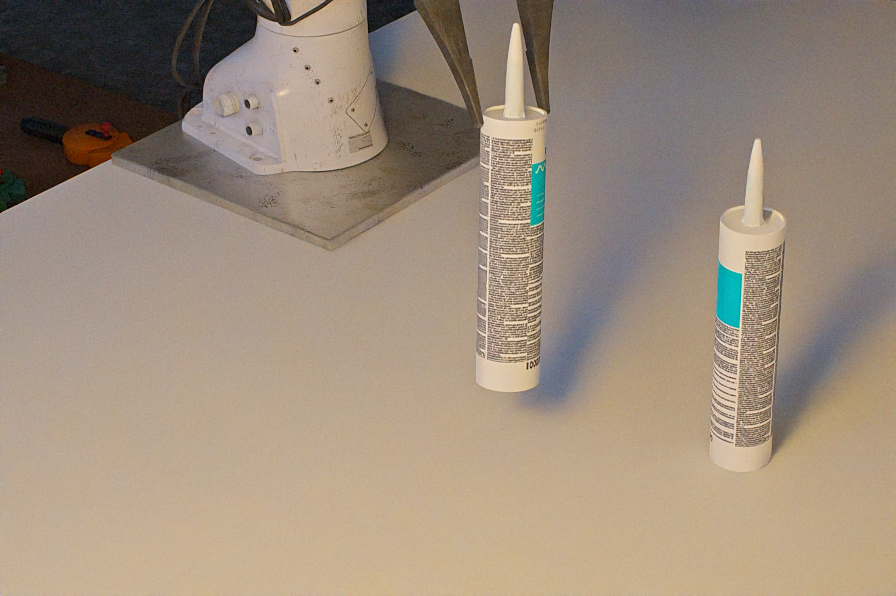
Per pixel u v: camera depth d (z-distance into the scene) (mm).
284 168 2173
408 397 1836
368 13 4477
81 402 1841
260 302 1979
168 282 2015
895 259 2020
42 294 2001
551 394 1835
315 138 2163
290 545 1660
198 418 1815
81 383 1867
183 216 2127
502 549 1649
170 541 1668
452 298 1977
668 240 2062
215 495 1719
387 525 1679
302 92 2143
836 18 2511
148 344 1920
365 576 1624
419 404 1826
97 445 1784
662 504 1695
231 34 4400
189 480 1738
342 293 1990
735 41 2461
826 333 1910
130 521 1691
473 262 2034
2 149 3515
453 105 2301
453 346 1905
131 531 1680
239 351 1906
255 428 1800
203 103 2256
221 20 4463
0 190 3322
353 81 2158
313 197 2127
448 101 2341
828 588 1599
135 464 1759
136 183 2190
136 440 1789
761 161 1612
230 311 1966
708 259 2029
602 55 2436
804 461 1741
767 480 1719
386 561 1640
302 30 2114
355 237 2082
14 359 1903
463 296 1980
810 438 1769
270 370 1878
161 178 2182
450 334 1923
